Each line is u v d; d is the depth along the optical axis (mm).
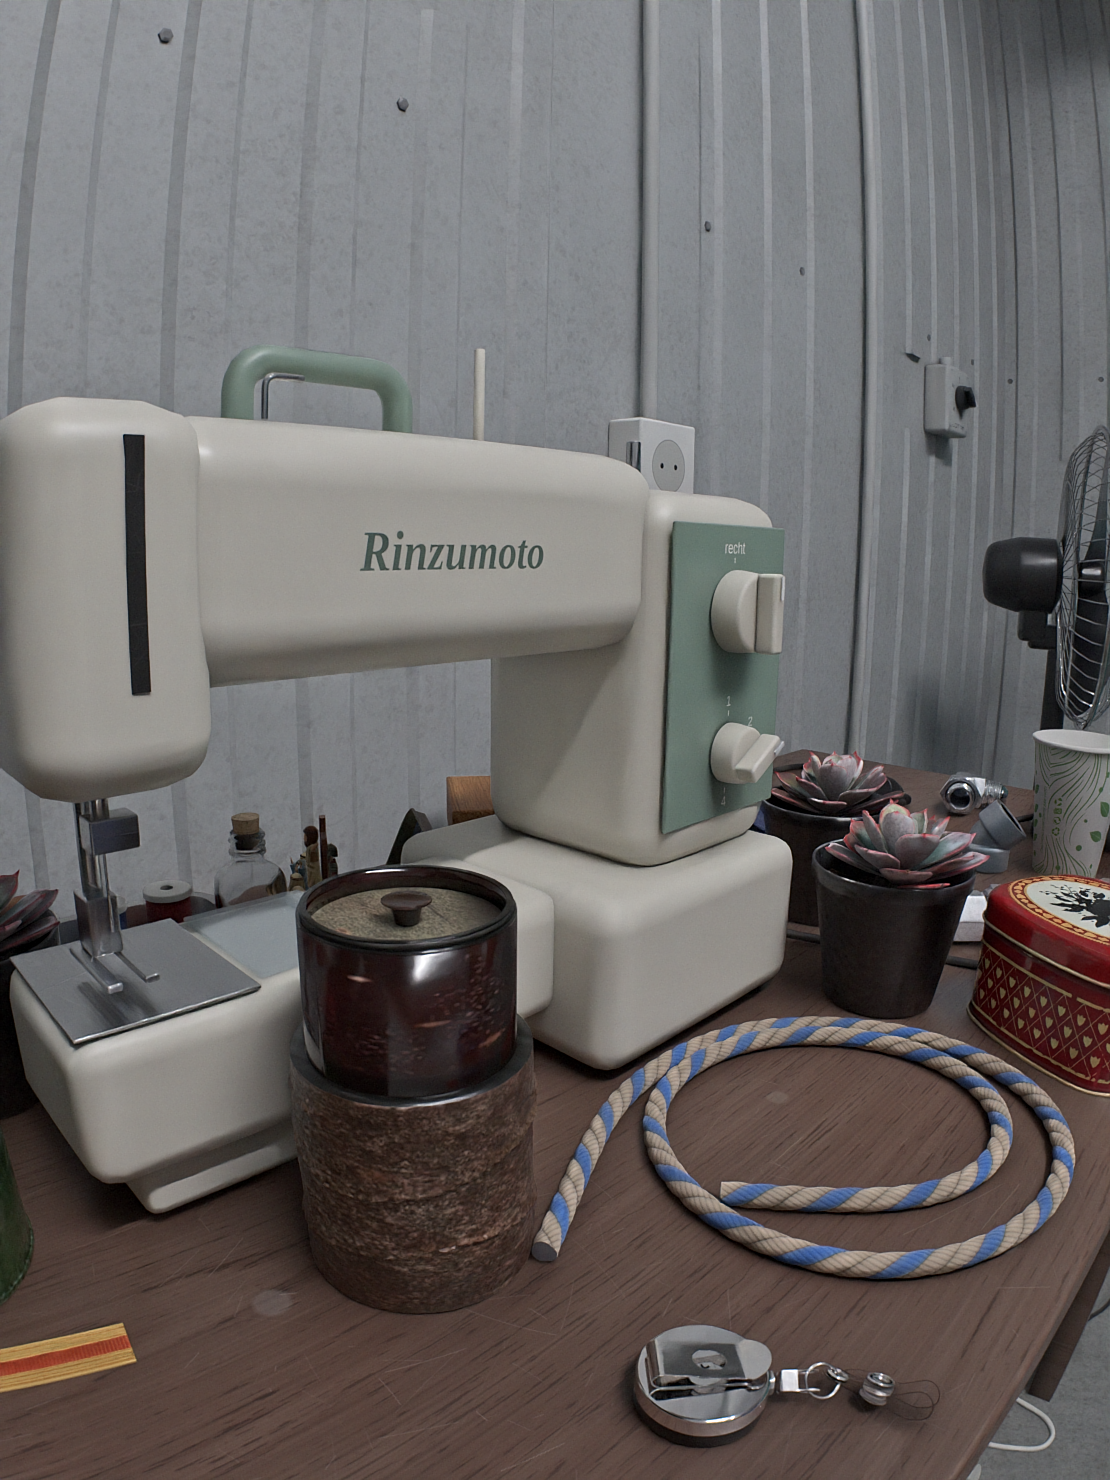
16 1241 268
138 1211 314
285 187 589
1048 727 1213
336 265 624
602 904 413
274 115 571
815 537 1147
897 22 1190
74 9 448
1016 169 1513
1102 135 1383
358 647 325
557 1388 246
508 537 363
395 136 643
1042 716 1222
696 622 437
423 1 634
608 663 442
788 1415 232
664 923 424
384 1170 265
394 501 323
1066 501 1155
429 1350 260
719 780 466
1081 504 1301
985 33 1449
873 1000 479
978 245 1458
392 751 735
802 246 1059
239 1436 218
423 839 500
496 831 511
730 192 935
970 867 470
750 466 1034
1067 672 1101
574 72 760
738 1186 333
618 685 439
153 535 260
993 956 461
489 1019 275
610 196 817
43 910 379
